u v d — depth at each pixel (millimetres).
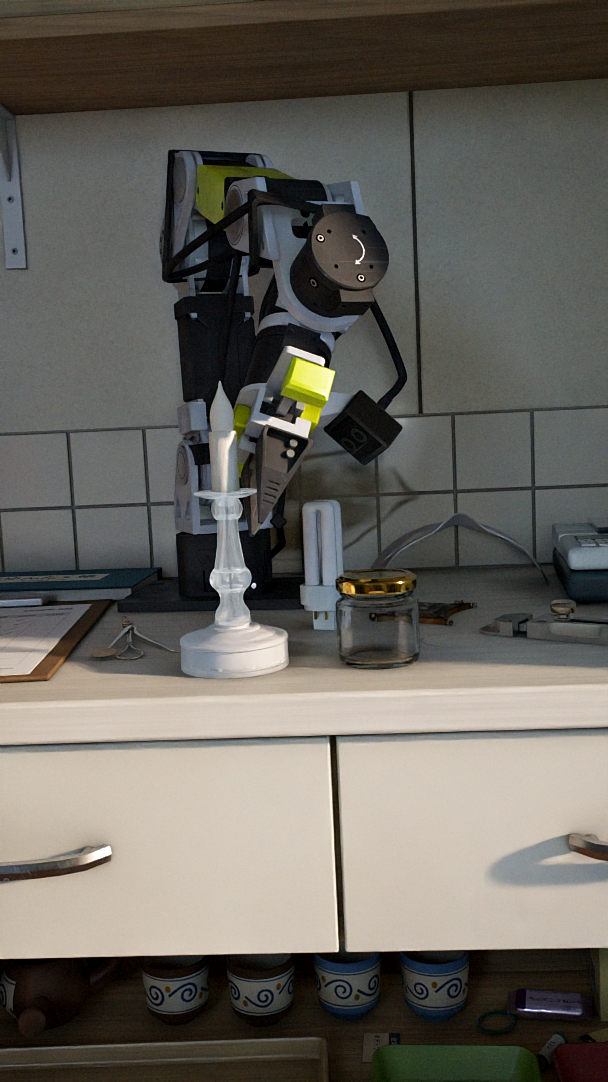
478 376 1130
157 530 1158
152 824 694
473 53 987
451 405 1135
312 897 694
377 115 1104
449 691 662
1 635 871
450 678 687
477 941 692
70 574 1126
